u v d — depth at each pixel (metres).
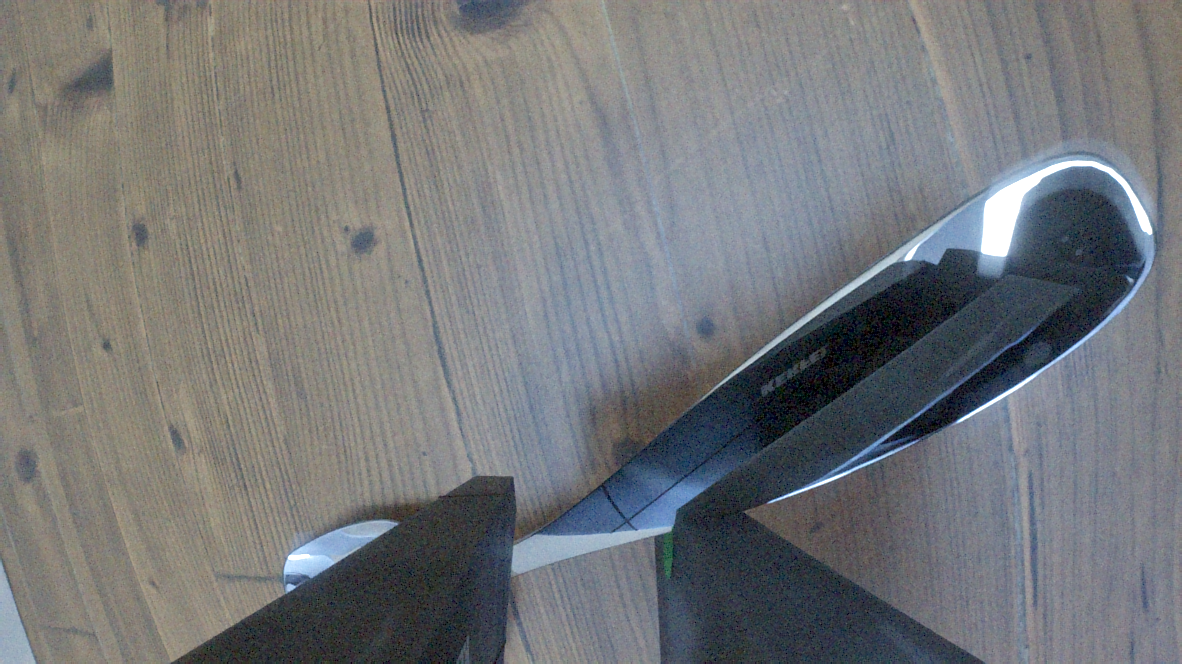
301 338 0.165
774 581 0.062
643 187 0.133
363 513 0.166
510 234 0.143
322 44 0.153
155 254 0.181
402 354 0.155
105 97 0.184
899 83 0.115
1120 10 0.098
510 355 0.147
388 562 0.064
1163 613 0.108
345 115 0.153
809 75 0.120
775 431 0.081
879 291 0.069
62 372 0.210
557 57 0.135
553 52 0.135
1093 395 0.110
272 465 0.175
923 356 0.068
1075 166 0.054
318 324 0.162
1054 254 0.057
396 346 0.156
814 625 0.051
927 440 0.122
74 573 0.230
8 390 0.230
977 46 0.109
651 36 0.128
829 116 0.120
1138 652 0.111
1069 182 0.055
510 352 0.147
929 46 0.112
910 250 0.066
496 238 0.144
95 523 0.216
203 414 0.182
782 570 0.066
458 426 0.153
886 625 0.050
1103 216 0.053
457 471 0.155
